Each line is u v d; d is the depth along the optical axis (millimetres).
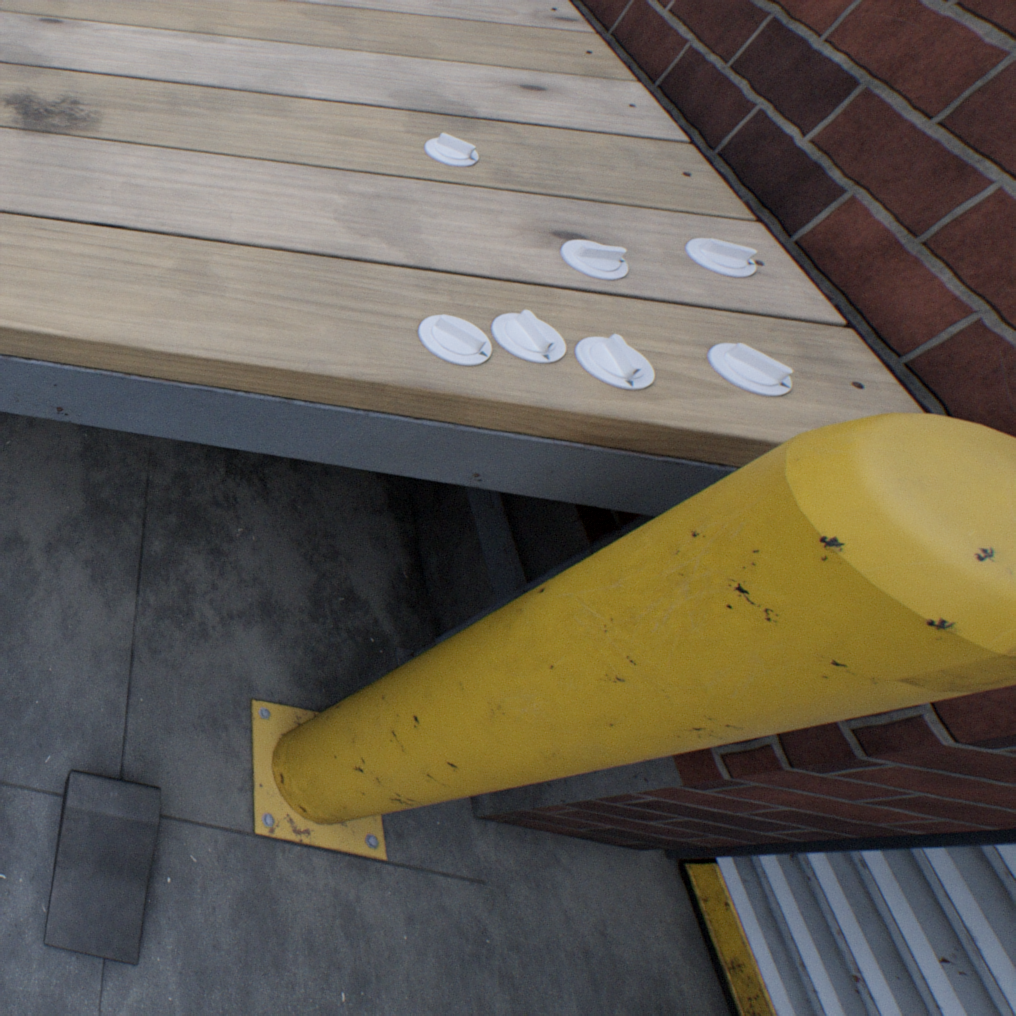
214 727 1239
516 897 1091
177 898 1074
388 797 884
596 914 1081
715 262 729
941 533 340
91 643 1329
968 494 346
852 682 392
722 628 433
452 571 1347
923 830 772
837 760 646
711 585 436
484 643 658
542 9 1199
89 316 644
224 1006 993
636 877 1115
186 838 1126
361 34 1097
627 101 978
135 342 624
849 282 703
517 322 651
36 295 660
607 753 569
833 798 737
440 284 695
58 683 1278
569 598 557
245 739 1228
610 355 626
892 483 358
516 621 618
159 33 1068
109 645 1328
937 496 349
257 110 920
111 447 1637
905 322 648
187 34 1070
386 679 862
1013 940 748
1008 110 596
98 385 675
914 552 346
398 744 801
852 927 889
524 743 625
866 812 756
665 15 1019
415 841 1136
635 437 603
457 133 900
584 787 938
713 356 636
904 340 647
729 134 875
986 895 775
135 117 895
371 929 1058
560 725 579
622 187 829
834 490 377
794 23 810
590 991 1020
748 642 423
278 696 1278
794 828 861
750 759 725
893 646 365
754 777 727
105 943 1019
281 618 1377
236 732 1235
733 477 451
